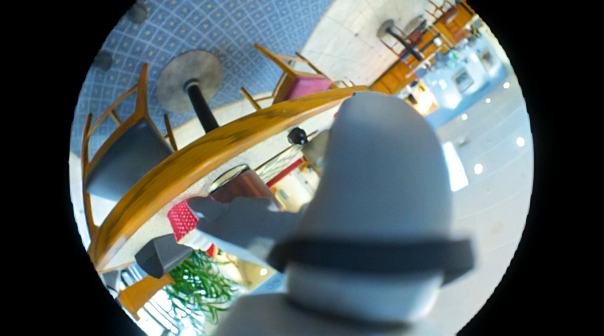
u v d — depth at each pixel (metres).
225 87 0.757
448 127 2.249
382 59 2.101
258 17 0.394
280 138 0.200
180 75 0.389
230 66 0.624
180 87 0.444
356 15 0.623
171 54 0.260
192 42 0.298
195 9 0.144
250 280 2.380
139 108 0.152
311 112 0.187
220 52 0.478
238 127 0.124
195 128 0.847
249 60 0.682
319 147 0.431
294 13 0.465
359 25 0.785
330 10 0.516
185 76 0.418
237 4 0.248
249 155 0.167
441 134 2.436
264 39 0.581
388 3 0.431
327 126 0.438
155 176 0.070
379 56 1.854
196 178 0.102
